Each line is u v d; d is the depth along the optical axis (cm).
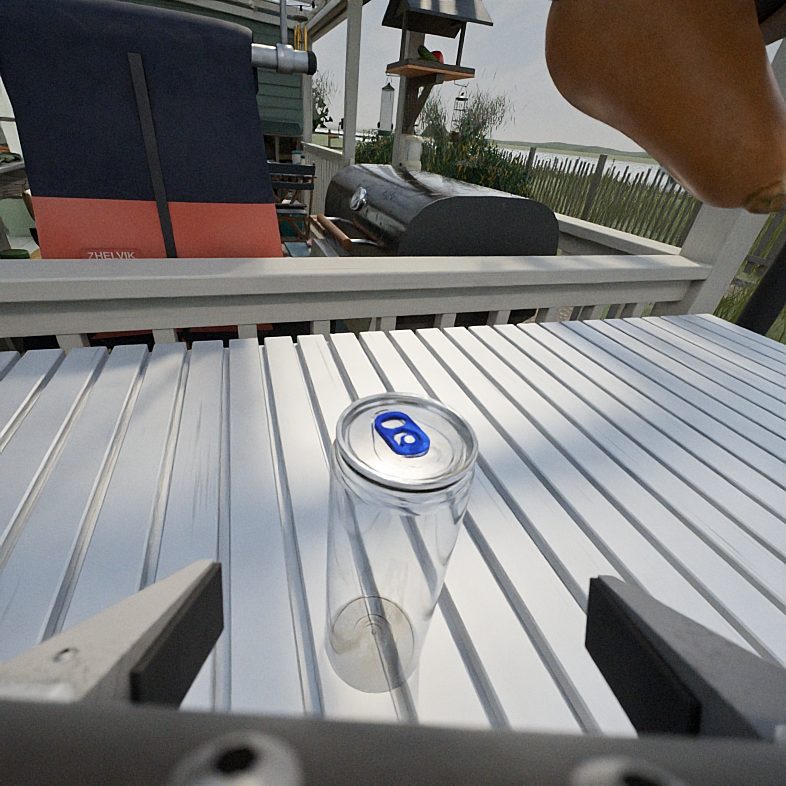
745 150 13.4
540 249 90.2
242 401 42.5
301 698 20.9
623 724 21.1
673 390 52.1
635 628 7.7
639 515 33.4
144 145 57.3
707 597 28.2
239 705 20.4
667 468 39.6
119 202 60.3
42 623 22.9
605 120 17.1
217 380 45.5
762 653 25.3
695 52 13.4
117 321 58.1
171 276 54.7
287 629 23.7
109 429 37.1
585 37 14.9
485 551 30.1
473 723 20.6
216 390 43.8
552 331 65.6
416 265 68.8
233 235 66.5
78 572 26.8
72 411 39.1
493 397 47.1
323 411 42.1
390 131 208.1
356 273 62.7
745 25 13.1
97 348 49.3
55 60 50.9
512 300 78.7
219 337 75.5
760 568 30.0
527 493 34.5
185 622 8.0
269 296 63.2
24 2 47.9
